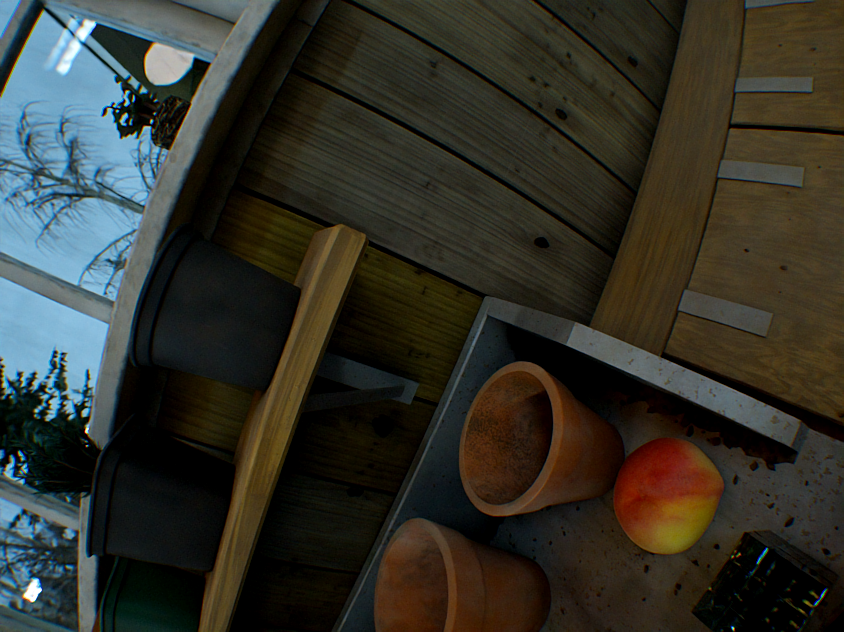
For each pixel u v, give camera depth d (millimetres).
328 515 420
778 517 188
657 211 405
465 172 392
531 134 407
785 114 272
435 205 389
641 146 461
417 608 357
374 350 397
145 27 305
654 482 223
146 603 227
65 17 964
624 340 398
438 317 412
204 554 225
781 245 266
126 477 200
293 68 318
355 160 355
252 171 327
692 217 358
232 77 246
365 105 352
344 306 379
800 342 239
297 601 430
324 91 332
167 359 190
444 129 376
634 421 332
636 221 432
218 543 229
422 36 347
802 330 240
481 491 324
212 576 223
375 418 414
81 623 274
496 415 372
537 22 381
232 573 208
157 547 210
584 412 304
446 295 410
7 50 253
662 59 448
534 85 396
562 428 262
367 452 419
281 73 314
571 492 291
